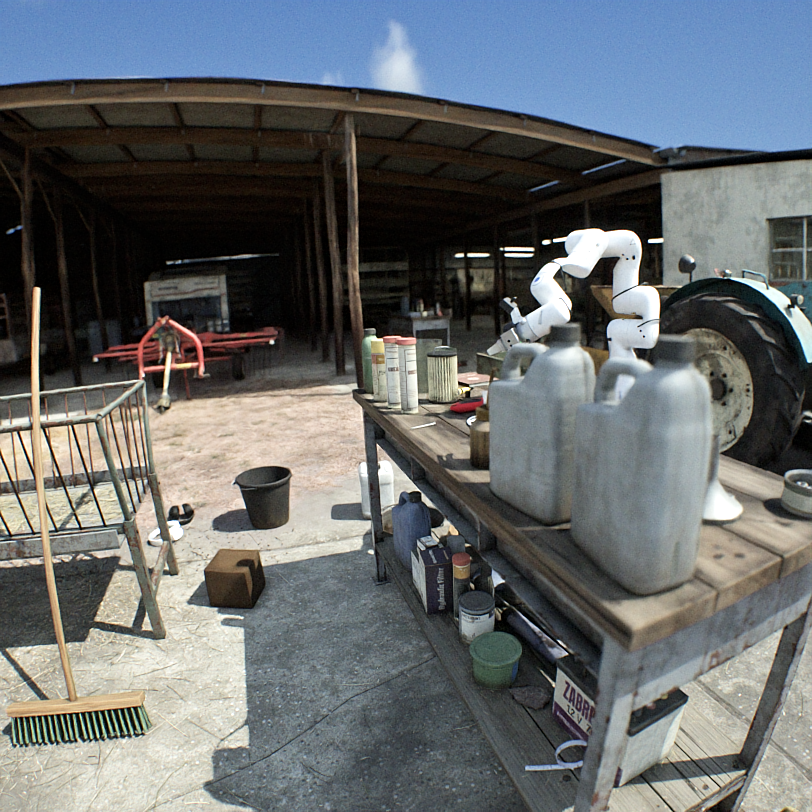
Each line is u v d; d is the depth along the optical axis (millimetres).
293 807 1051
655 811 802
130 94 4609
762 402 2336
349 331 16374
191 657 1622
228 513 2872
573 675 1007
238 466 3701
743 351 2425
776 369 2239
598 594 585
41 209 13074
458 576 1490
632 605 554
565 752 993
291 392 6489
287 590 2074
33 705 1159
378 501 2042
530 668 1290
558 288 1382
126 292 17419
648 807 815
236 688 1481
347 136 5454
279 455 3934
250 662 1613
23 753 1096
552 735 1048
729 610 640
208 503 3019
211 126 6373
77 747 1160
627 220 16516
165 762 1158
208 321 9963
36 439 1324
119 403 1654
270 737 1283
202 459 3882
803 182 4377
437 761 1197
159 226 14261
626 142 6508
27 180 5721
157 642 1692
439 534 2127
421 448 1209
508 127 5890
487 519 875
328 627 1818
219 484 3333
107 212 9894
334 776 1153
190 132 6235
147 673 1517
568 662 1049
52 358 10389
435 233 17190
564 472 754
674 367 522
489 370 5923
